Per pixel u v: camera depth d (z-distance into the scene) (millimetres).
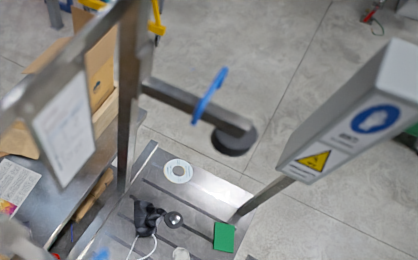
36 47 2373
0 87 2180
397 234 1691
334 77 2240
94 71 771
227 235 1020
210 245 1014
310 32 2469
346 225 1714
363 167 1888
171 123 2038
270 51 2364
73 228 1433
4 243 373
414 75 447
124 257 994
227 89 2181
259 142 1971
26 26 2487
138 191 1104
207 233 1033
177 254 998
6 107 299
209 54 2346
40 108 345
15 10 2582
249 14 2571
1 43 2392
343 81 2221
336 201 1781
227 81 2216
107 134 995
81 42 355
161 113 2077
